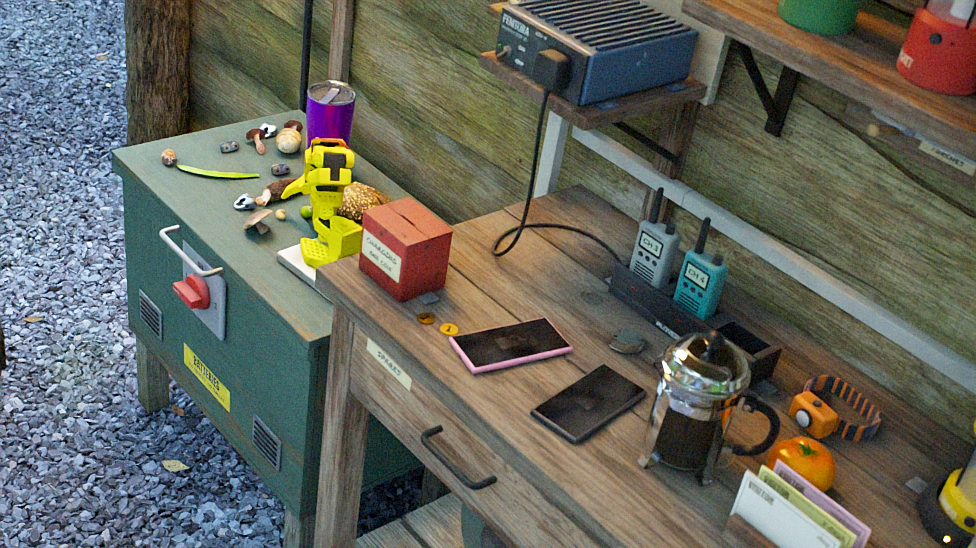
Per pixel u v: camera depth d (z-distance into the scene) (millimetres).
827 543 1215
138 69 2845
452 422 1515
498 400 1451
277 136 2263
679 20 1650
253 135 2283
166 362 2327
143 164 2173
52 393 2528
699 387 1295
